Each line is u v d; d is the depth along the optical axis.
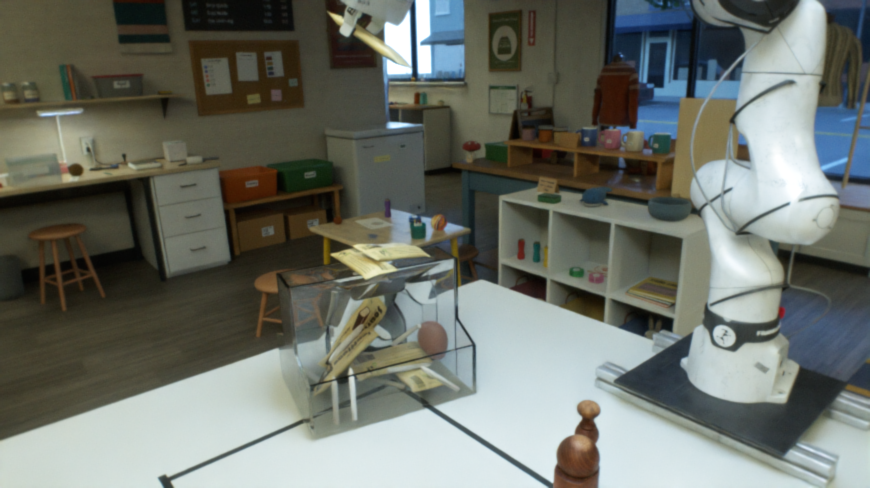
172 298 3.666
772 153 0.842
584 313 2.930
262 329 3.191
